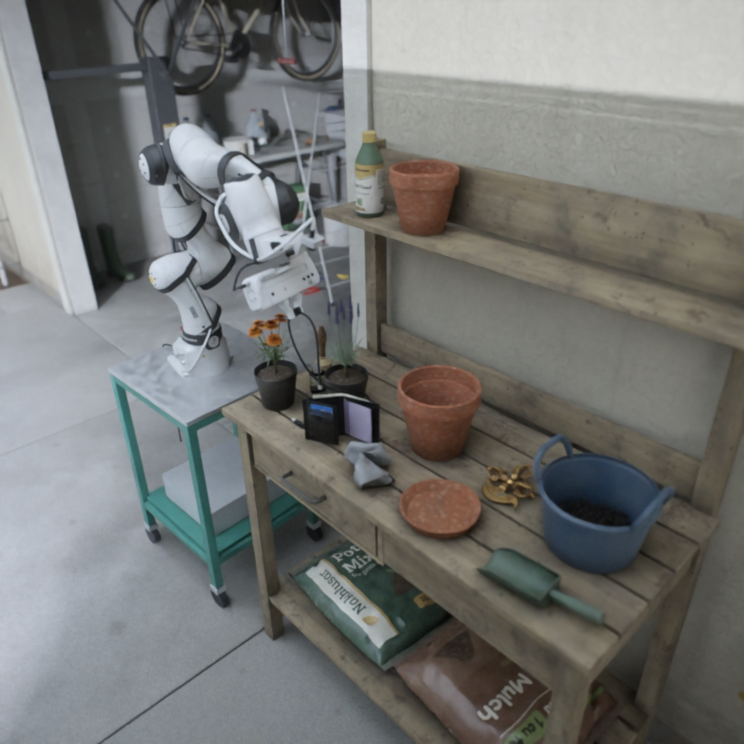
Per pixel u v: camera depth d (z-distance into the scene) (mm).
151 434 3137
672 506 1374
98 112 4603
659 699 1677
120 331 4101
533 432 1610
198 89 4668
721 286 1193
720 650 1545
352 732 1861
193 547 2213
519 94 1427
